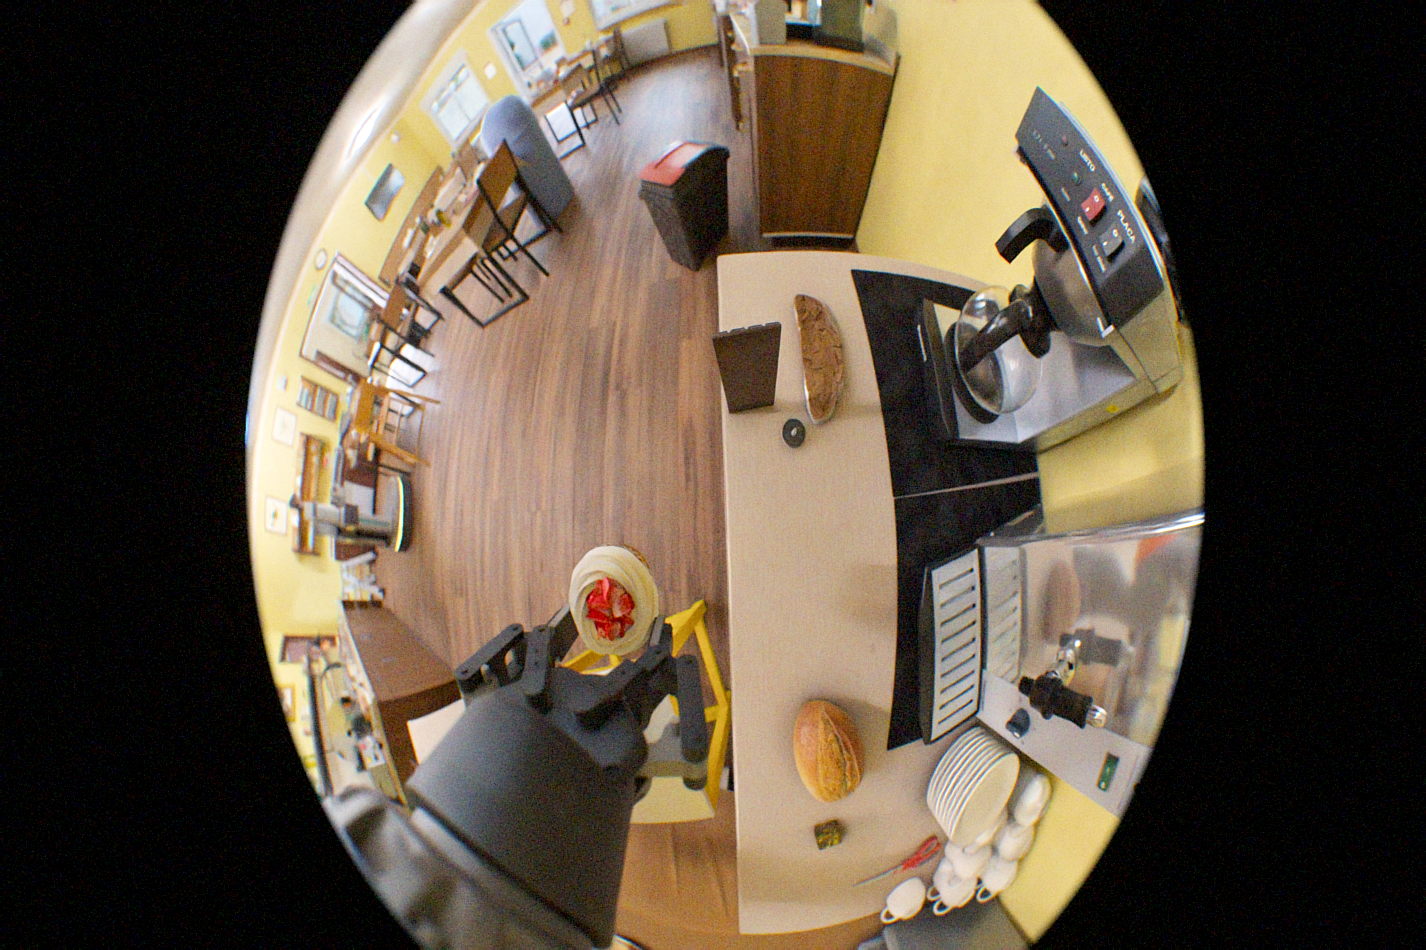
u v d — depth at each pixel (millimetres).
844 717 283
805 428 389
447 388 1588
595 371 1323
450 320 1776
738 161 1475
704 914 291
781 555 369
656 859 446
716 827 582
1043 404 221
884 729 305
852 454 376
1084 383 129
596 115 1923
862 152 737
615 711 96
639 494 1194
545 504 1254
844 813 285
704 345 1261
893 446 366
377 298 1549
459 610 1254
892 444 367
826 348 389
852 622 342
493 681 91
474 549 1293
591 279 1442
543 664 102
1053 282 103
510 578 1225
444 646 1238
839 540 361
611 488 1215
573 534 1209
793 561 365
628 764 75
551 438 1304
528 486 1285
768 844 291
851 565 354
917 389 373
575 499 1233
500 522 1284
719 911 300
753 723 336
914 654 316
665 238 1198
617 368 1306
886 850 249
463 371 1564
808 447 385
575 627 171
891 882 221
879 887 224
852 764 244
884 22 277
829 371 385
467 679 76
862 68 425
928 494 348
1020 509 312
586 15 1192
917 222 641
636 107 1905
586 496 1227
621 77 2279
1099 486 150
